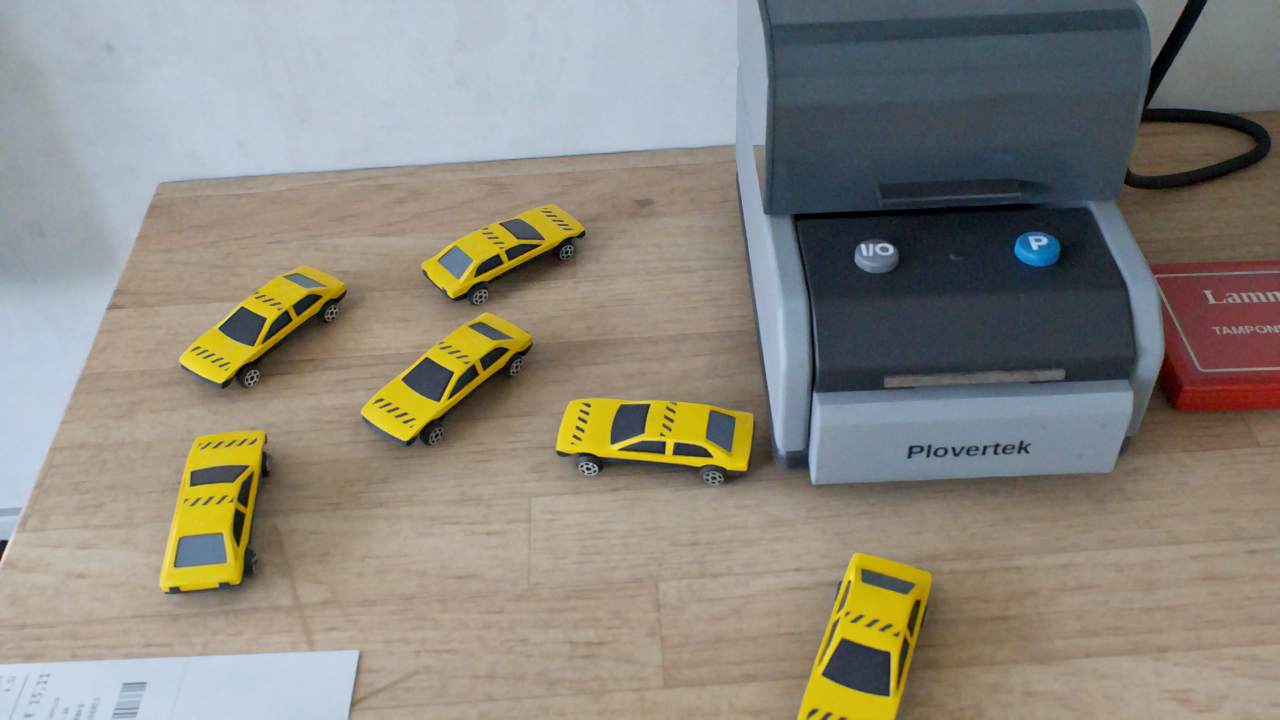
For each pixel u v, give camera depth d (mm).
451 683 388
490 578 418
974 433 408
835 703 362
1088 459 418
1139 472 442
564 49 573
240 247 563
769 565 417
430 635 402
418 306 527
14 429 723
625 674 388
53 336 675
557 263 545
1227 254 532
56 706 387
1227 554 413
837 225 434
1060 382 406
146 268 554
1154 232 545
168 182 606
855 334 402
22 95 573
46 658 401
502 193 587
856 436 407
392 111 590
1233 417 460
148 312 531
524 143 607
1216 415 461
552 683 387
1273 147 590
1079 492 436
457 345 478
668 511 437
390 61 572
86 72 567
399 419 458
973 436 409
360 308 527
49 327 671
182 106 582
